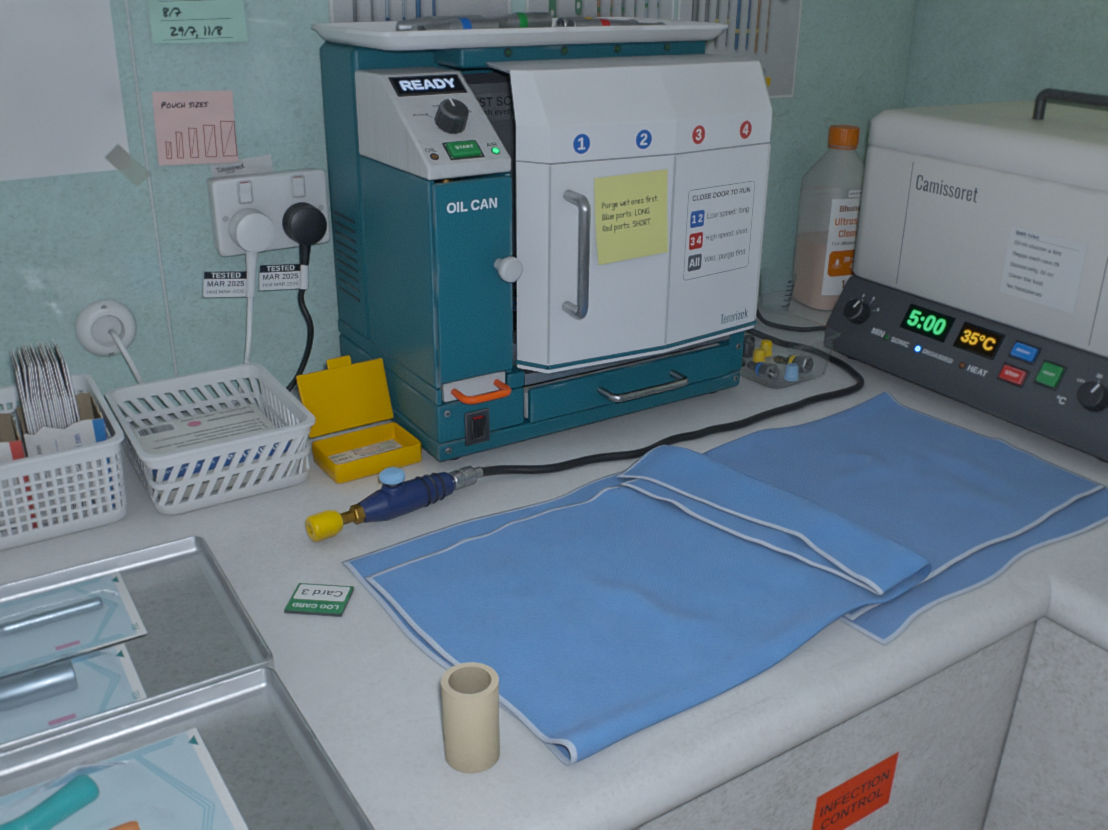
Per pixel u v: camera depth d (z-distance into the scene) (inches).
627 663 26.77
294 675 26.38
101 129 36.49
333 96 38.40
